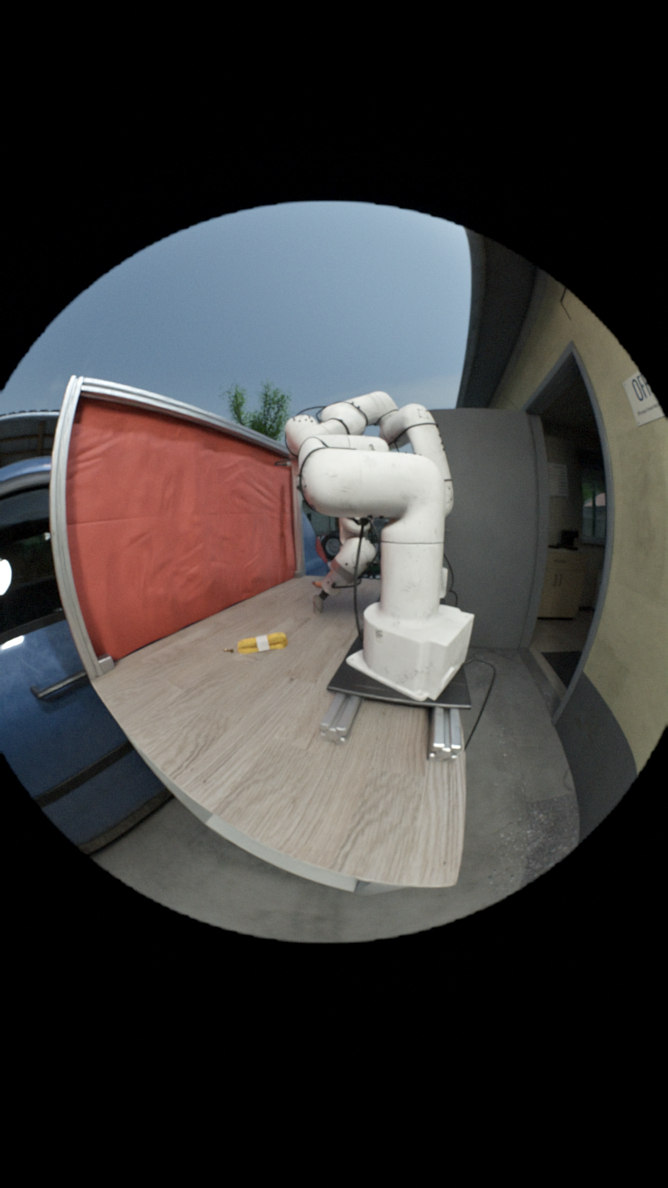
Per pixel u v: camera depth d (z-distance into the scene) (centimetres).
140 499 38.2
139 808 34.0
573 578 169.3
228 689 30.3
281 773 17.3
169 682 30.0
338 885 21.9
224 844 40.8
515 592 149.7
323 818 12.5
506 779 56.6
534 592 144.3
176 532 48.6
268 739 21.8
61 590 21.8
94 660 26.6
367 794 14.8
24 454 132.4
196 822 47.4
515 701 102.3
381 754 19.3
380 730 22.7
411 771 16.6
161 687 28.5
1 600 46.3
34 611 74.9
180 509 48.7
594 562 177.1
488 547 154.4
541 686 106.0
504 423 125.2
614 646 44.4
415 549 24.2
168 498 45.2
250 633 49.3
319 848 9.6
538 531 135.3
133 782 36.4
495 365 122.0
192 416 43.2
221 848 38.7
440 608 30.6
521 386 106.5
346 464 21.5
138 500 37.8
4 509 18.9
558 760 51.1
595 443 139.8
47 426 120.4
